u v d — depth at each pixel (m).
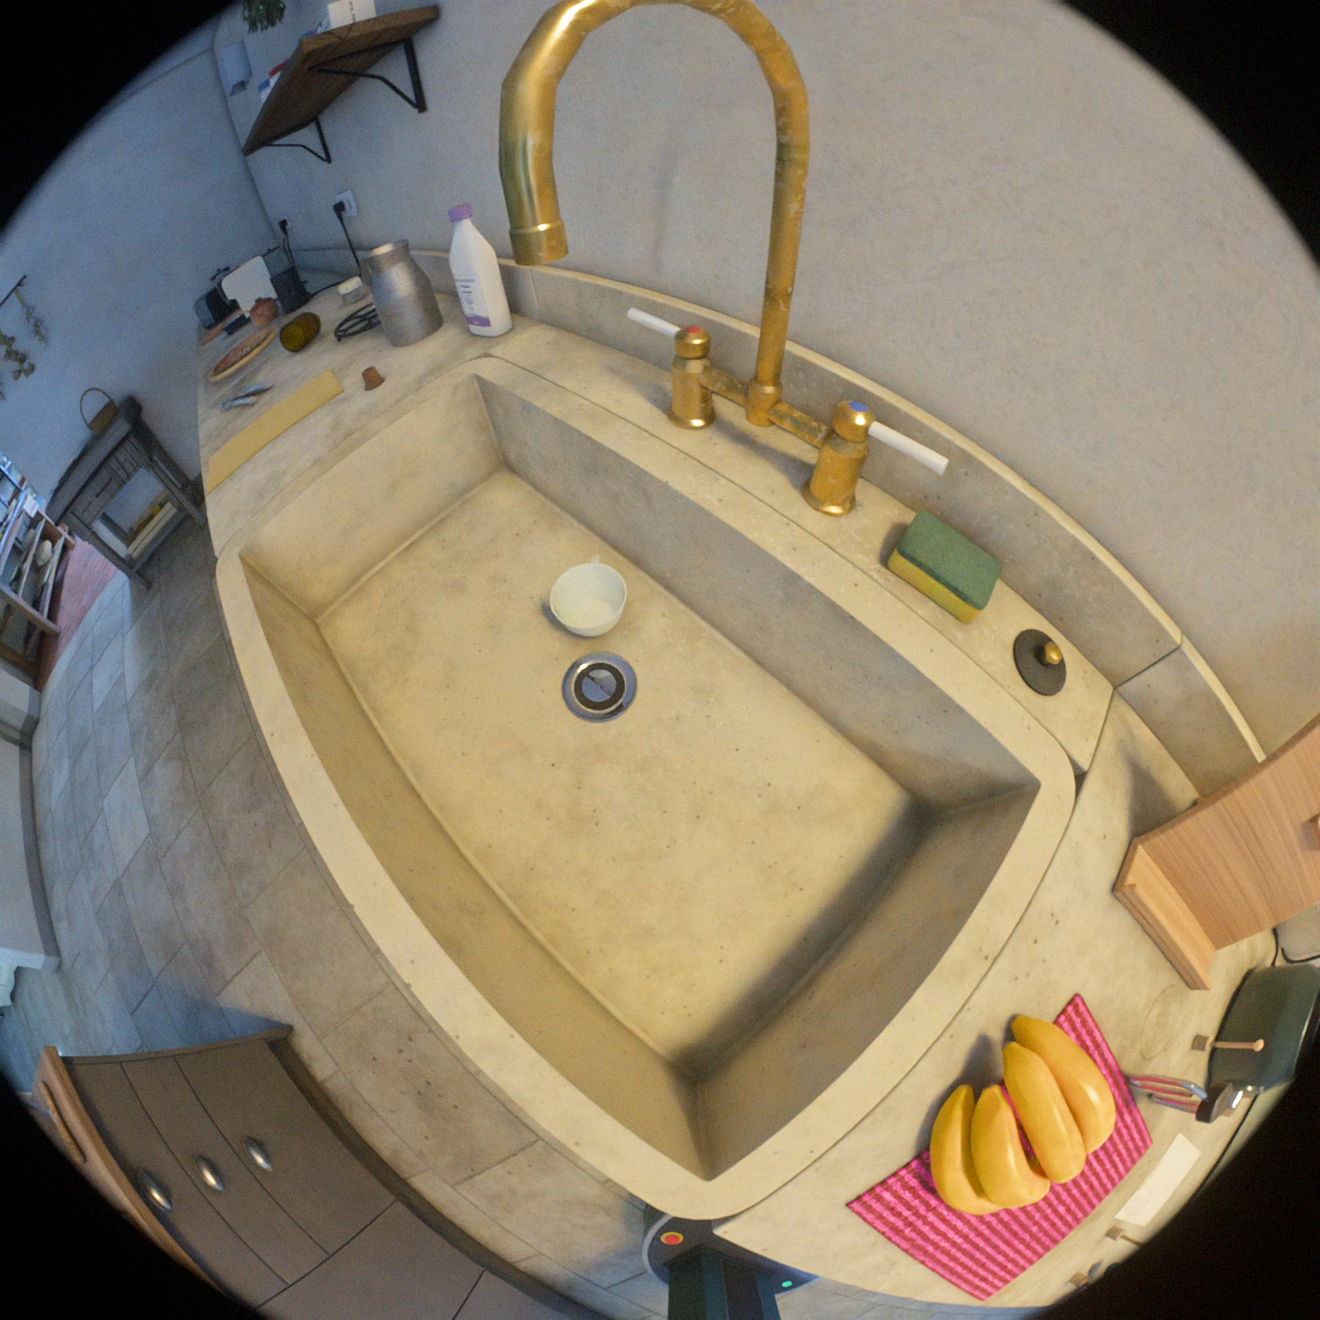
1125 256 0.116
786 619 0.453
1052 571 0.325
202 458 0.587
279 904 1.051
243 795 1.206
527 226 0.144
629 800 0.503
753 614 0.494
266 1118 0.487
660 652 0.579
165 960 0.889
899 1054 0.221
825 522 0.415
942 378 0.313
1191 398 0.140
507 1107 0.820
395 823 0.384
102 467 1.095
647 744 0.530
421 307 0.594
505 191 0.129
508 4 0.142
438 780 0.519
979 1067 0.202
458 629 0.607
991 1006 0.225
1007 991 0.228
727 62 0.171
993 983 0.233
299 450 0.533
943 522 0.374
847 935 0.420
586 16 0.060
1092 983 0.211
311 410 0.581
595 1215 0.638
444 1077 0.850
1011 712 0.326
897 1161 0.173
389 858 0.320
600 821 0.494
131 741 1.295
